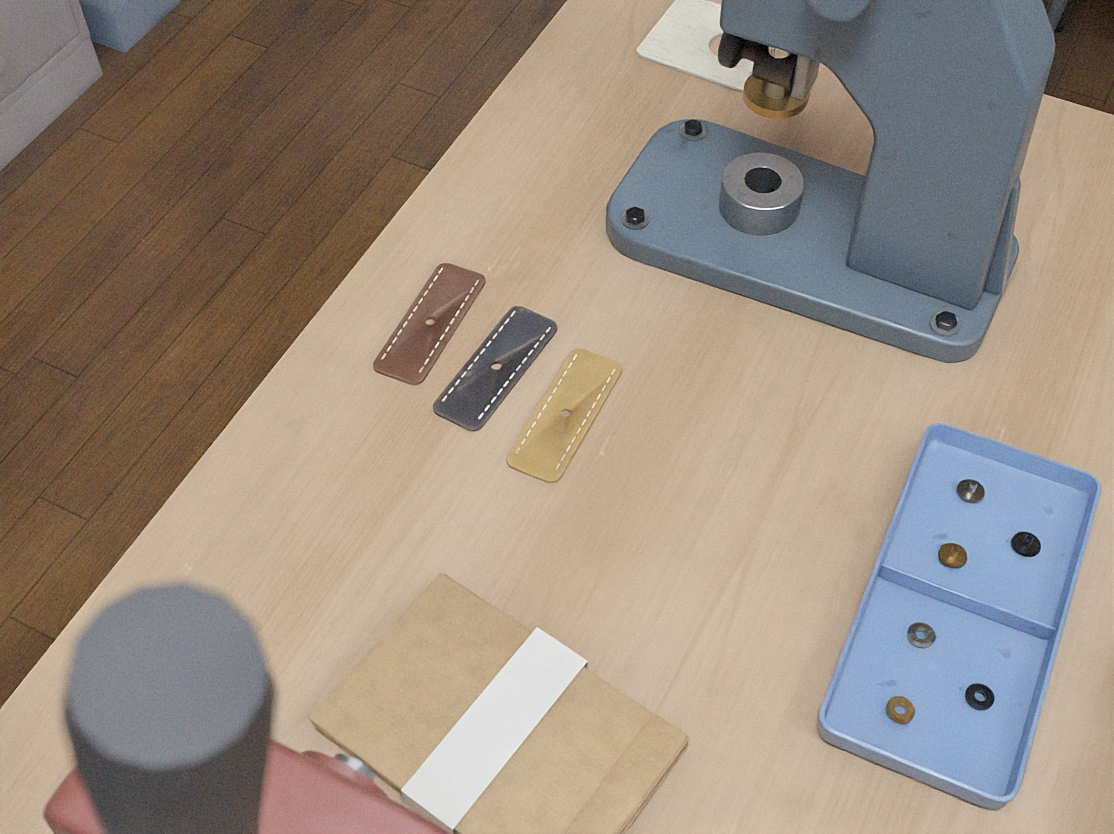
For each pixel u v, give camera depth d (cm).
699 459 73.5
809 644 66.9
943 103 67.6
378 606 68.4
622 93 91.0
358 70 230.4
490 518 71.4
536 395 76.2
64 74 222.0
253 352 194.3
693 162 84.5
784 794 62.4
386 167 216.4
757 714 64.8
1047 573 68.6
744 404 75.6
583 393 75.9
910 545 69.7
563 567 69.6
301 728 64.6
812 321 79.1
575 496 72.2
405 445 74.3
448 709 63.4
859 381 76.5
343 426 75.1
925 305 77.4
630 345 78.2
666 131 86.2
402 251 82.8
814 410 75.3
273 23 238.1
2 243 207.6
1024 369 76.8
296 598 68.8
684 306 79.9
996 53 64.1
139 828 15.3
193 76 230.0
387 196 212.5
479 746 62.2
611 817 60.2
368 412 75.6
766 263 79.4
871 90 69.0
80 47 223.1
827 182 83.3
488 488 72.5
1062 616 65.6
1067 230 83.1
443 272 81.4
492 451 73.9
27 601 171.0
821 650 66.7
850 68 68.6
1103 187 85.3
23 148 219.7
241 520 71.5
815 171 83.9
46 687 66.0
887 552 69.3
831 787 62.6
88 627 14.0
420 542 70.6
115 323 197.8
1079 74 227.5
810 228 81.0
